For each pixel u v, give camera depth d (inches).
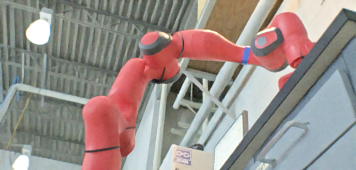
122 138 46.26
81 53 302.65
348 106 22.41
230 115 109.65
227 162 38.51
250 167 35.54
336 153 22.42
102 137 42.88
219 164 74.67
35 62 312.99
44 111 363.14
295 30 43.92
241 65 116.51
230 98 118.66
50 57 306.33
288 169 27.34
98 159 41.43
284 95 29.82
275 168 29.28
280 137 27.03
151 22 276.12
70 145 403.97
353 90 23.55
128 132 47.15
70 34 290.71
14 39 295.66
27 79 328.84
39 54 305.01
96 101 43.84
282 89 30.42
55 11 273.87
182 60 115.02
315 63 26.89
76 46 299.10
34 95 344.15
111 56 303.24
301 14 84.70
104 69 314.19
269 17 102.87
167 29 279.74
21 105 355.92
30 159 418.11
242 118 70.89
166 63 51.83
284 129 26.39
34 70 294.45
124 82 49.43
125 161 419.15
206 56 50.63
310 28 79.03
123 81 49.57
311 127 25.75
